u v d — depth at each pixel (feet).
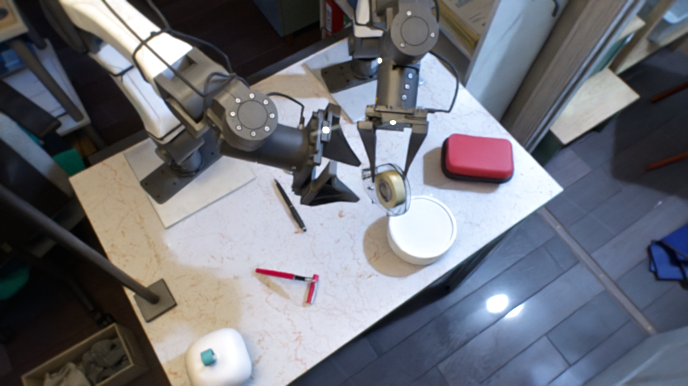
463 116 3.542
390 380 5.311
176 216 3.125
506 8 3.662
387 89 2.057
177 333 2.842
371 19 2.045
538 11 4.023
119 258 3.033
